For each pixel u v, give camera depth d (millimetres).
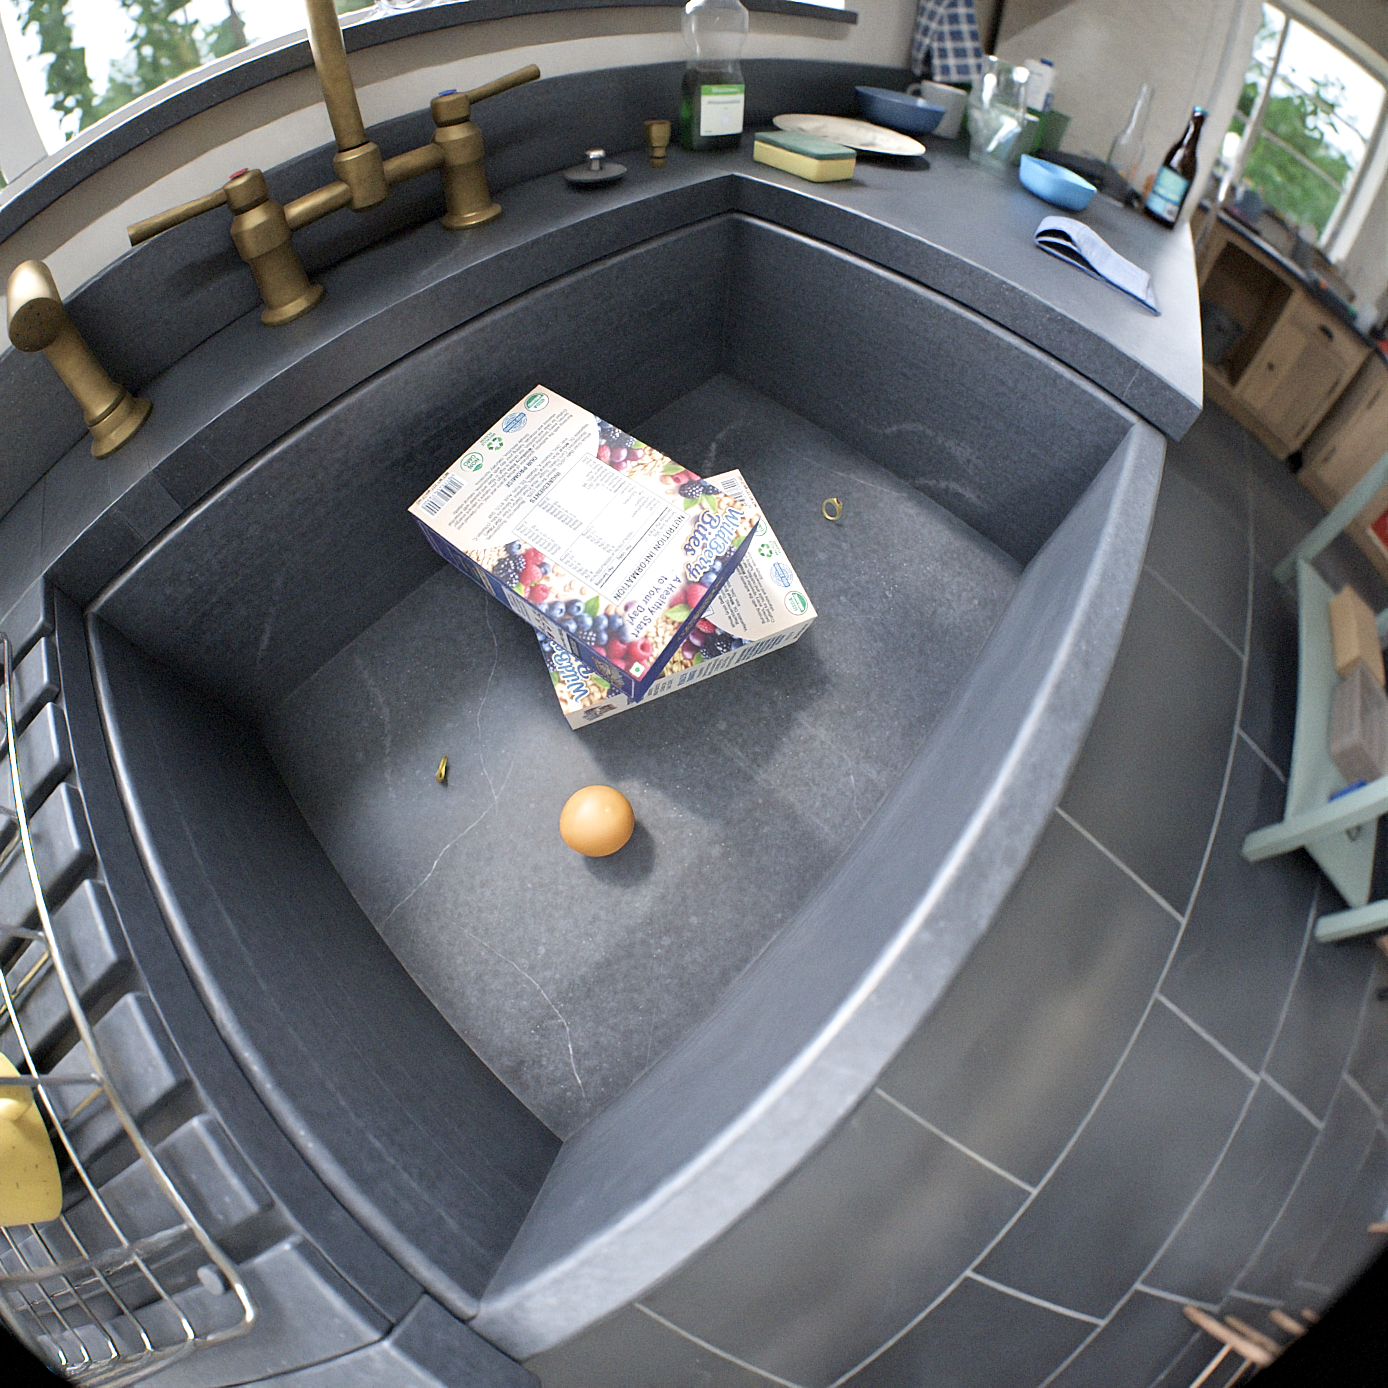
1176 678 1113
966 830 188
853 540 516
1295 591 1255
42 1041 86
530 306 392
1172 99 562
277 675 411
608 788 361
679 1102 191
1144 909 826
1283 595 1247
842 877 314
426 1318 74
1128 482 287
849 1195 605
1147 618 1214
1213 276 1703
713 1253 554
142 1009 109
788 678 443
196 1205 70
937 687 435
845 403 550
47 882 123
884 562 503
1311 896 717
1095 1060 672
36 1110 60
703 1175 124
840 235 427
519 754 412
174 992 131
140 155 198
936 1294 434
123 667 248
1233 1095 506
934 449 503
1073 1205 489
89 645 229
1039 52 717
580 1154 214
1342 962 568
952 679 438
